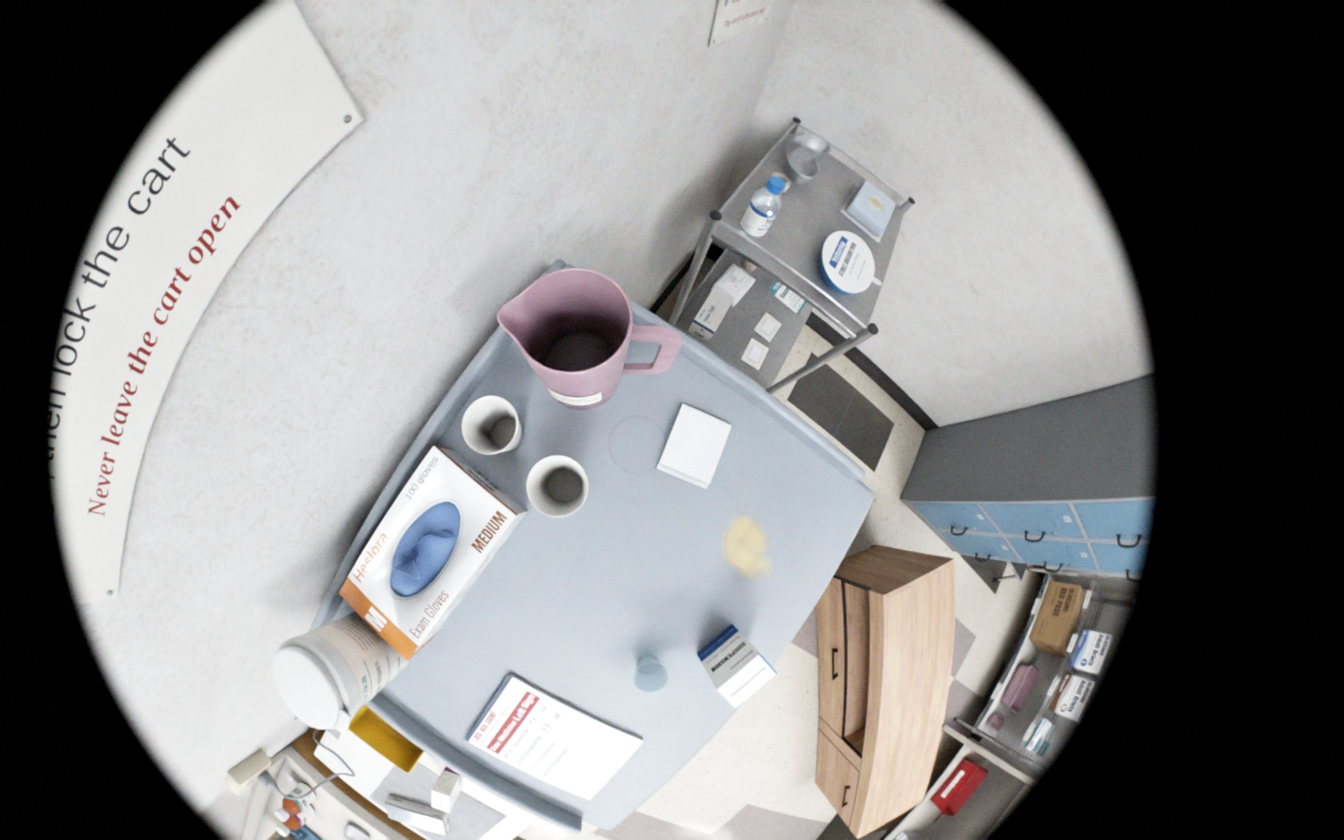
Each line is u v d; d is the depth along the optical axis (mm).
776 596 423
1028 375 770
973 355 948
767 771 1270
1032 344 682
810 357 1550
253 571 278
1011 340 753
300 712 241
